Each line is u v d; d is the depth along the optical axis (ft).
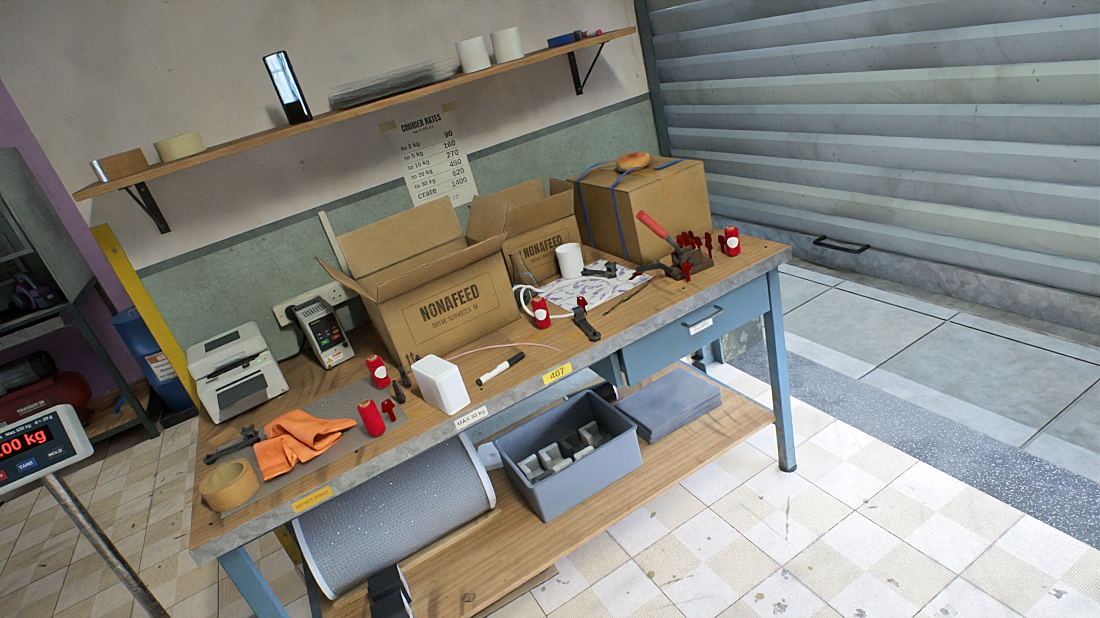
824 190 5.473
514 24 6.068
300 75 5.298
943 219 4.563
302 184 5.552
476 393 4.410
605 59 6.651
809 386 7.671
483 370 4.690
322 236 5.763
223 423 4.962
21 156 10.389
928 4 4.030
